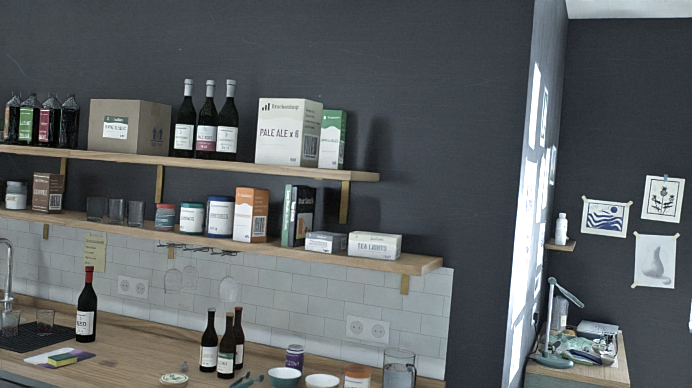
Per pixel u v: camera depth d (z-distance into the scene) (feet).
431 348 7.261
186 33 8.597
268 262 8.085
